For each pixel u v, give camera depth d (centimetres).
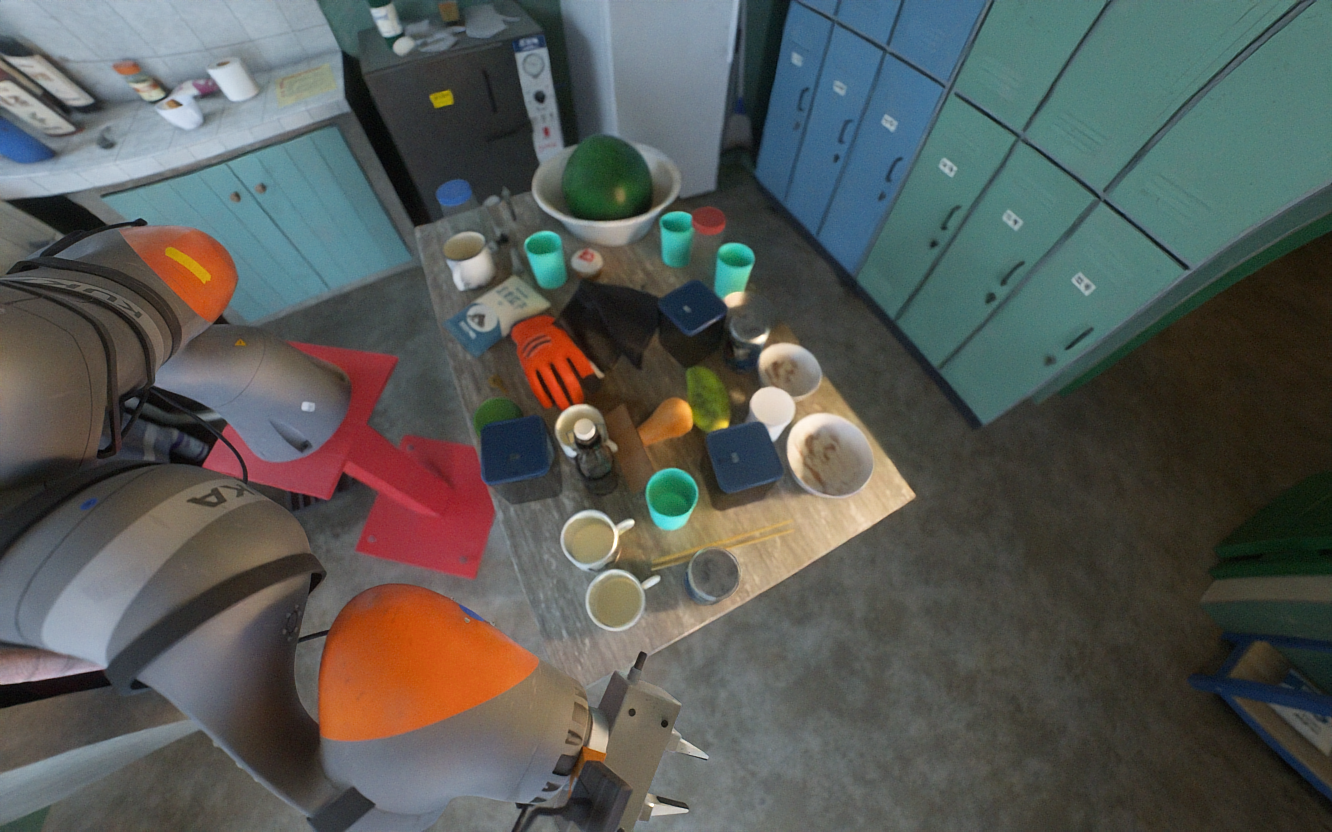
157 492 23.3
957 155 122.4
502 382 79.9
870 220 166.1
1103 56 79.6
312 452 77.7
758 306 89.6
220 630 22.3
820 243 203.5
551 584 63.5
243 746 22.2
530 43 137.2
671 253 92.4
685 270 95.7
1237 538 137.8
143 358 36.7
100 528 20.9
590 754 29.2
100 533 20.7
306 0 126.7
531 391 79.3
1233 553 135.2
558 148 175.6
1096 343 108.3
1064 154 95.6
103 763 88.8
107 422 93.6
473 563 131.9
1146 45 73.3
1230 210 72.3
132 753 93.1
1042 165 101.7
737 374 82.9
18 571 19.7
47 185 103.1
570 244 98.4
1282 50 62.2
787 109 179.1
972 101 111.6
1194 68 69.4
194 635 21.3
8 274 34.0
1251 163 68.0
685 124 182.1
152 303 40.9
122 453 94.4
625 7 132.2
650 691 35.0
